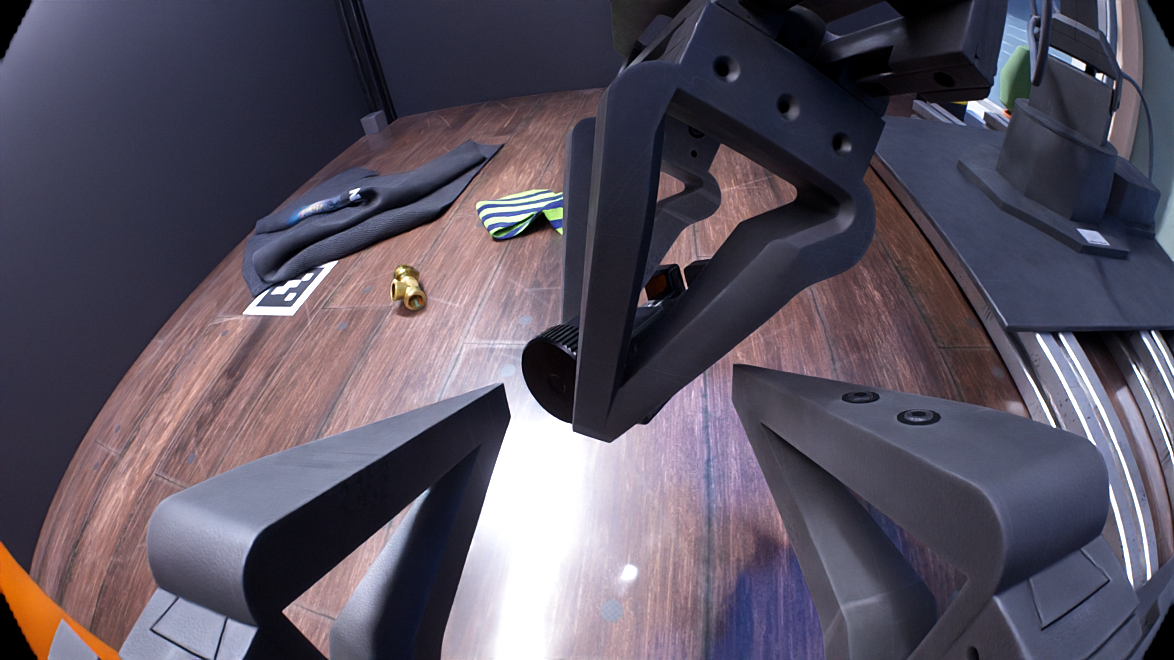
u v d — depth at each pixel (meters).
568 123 0.655
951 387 0.235
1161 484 0.125
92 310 0.319
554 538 0.212
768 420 0.083
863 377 0.254
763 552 0.191
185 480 0.254
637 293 0.082
